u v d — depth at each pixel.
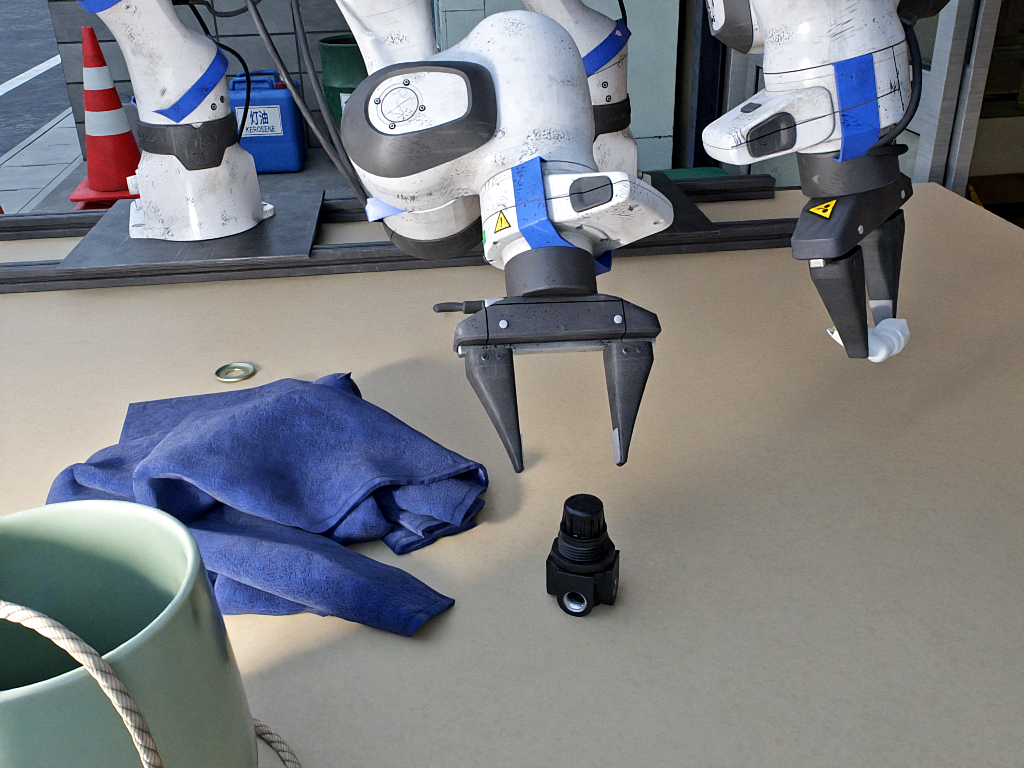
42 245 1.341
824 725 0.541
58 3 4.912
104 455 0.770
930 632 0.606
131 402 0.912
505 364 0.645
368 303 1.120
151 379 0.955
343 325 1.064
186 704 0.401
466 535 0.709
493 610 0.634
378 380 0.941
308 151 5.331
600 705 0.558
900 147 0.626
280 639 0.615
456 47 0.702
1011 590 0.640
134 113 4.821
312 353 1.000
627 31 1.226
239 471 0.678
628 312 0.663
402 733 0.543
